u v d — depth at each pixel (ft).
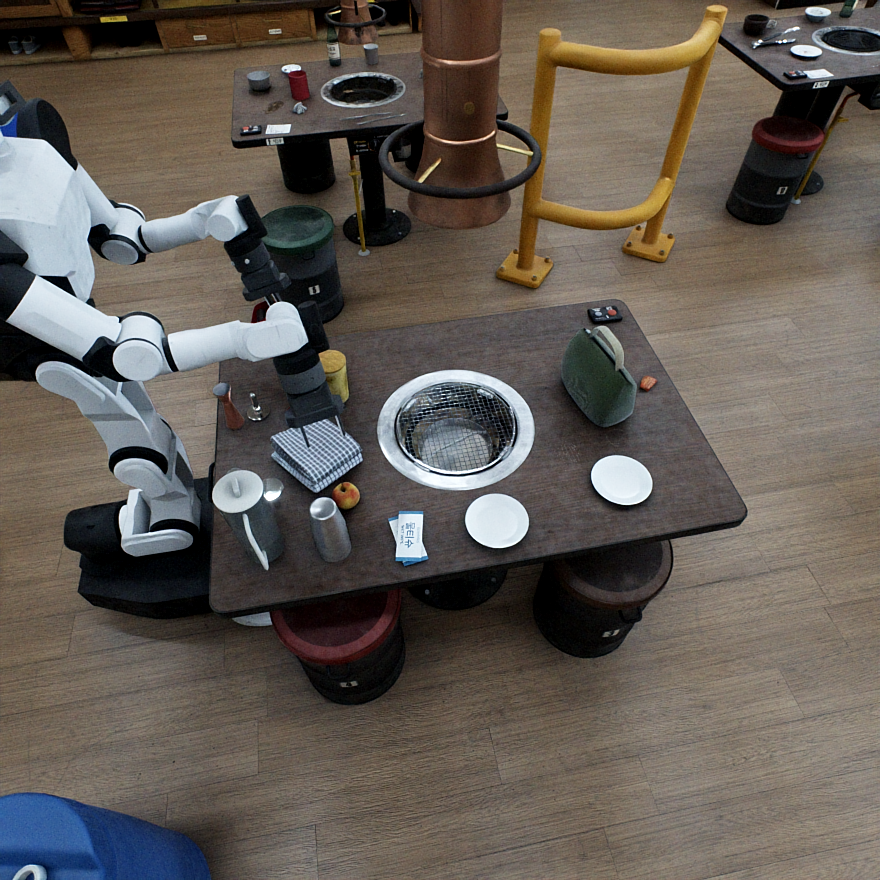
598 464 4.690
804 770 5.490
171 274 10.298
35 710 5.933
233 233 4.488
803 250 10.414
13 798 3.561
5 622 6.499
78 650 6.296
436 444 5.381
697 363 8.750
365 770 5.557
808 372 8.600
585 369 4.841
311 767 5.579
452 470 5.202
